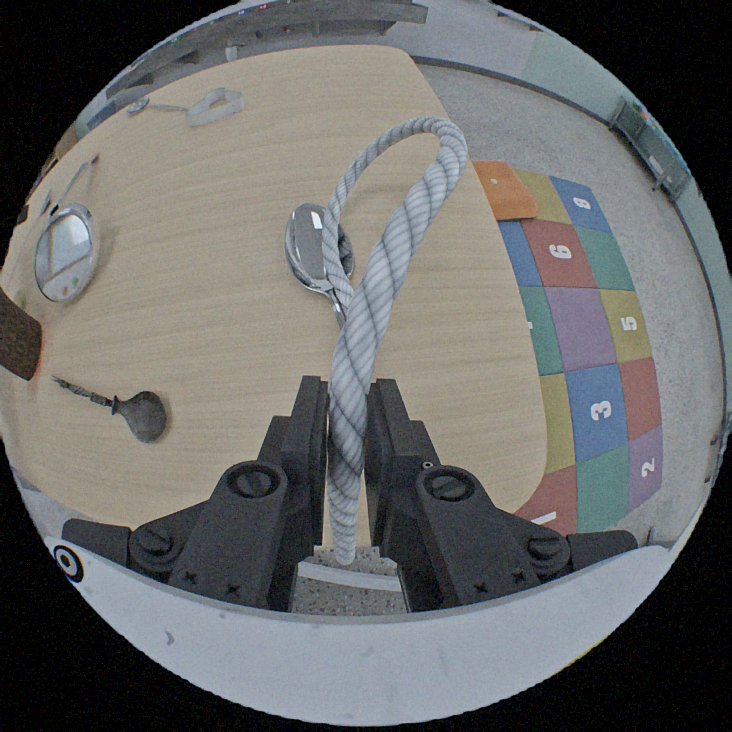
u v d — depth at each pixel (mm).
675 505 820
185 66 1134
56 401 184
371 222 240
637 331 1036
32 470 155
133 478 177
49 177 285
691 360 1046
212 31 688
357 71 320
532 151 1294
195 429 192
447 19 1023
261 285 221
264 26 816
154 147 267
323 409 75
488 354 217
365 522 184
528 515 831
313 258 226
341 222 239
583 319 1023
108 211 239
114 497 171
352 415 84
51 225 148
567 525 819
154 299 214
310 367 208
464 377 212
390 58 344
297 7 699
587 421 920
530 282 1043
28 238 234
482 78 1549
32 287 211
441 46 1338
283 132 270
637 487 854
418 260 233
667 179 1284
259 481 51
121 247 226
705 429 940
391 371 210
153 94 325
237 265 225
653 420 933
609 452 892
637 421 928
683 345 1063
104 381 194
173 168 254
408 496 57
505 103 1443
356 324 81
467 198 255
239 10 672
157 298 215
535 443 202
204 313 213
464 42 1257
